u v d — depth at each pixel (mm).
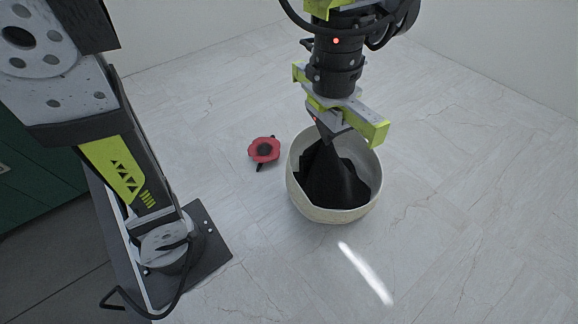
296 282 409
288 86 713
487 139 586
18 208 1242
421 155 561
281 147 579
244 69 765
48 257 1271
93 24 129
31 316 1118
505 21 633
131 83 731
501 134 595
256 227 465
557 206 483
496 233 453
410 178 525
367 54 807
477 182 517
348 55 257
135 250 361
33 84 140
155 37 728
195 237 348
